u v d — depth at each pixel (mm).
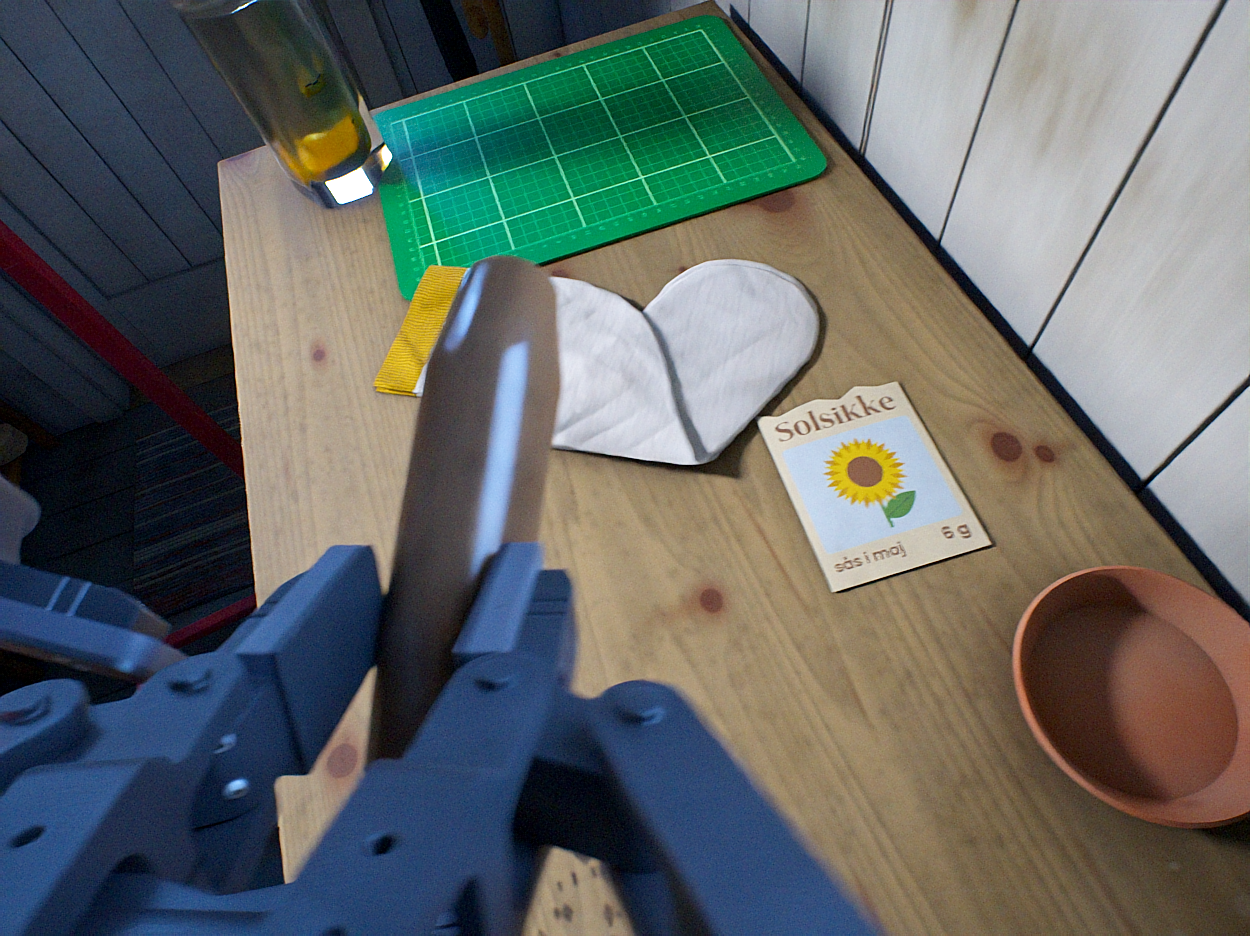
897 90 443
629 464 396
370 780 70
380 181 539
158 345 1652
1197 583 328
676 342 427
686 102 541
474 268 165
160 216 1427
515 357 151
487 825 71
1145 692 304
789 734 319
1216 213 279
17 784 71
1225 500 321
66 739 89
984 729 310
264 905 65
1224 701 299
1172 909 271
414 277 484
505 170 527
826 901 62
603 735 82
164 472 1546
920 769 305
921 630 334
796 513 370
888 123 465
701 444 388
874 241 454
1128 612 321
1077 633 319
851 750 312
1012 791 297
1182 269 302
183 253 1506
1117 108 303
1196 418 321
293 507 409
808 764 312
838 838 296
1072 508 353
